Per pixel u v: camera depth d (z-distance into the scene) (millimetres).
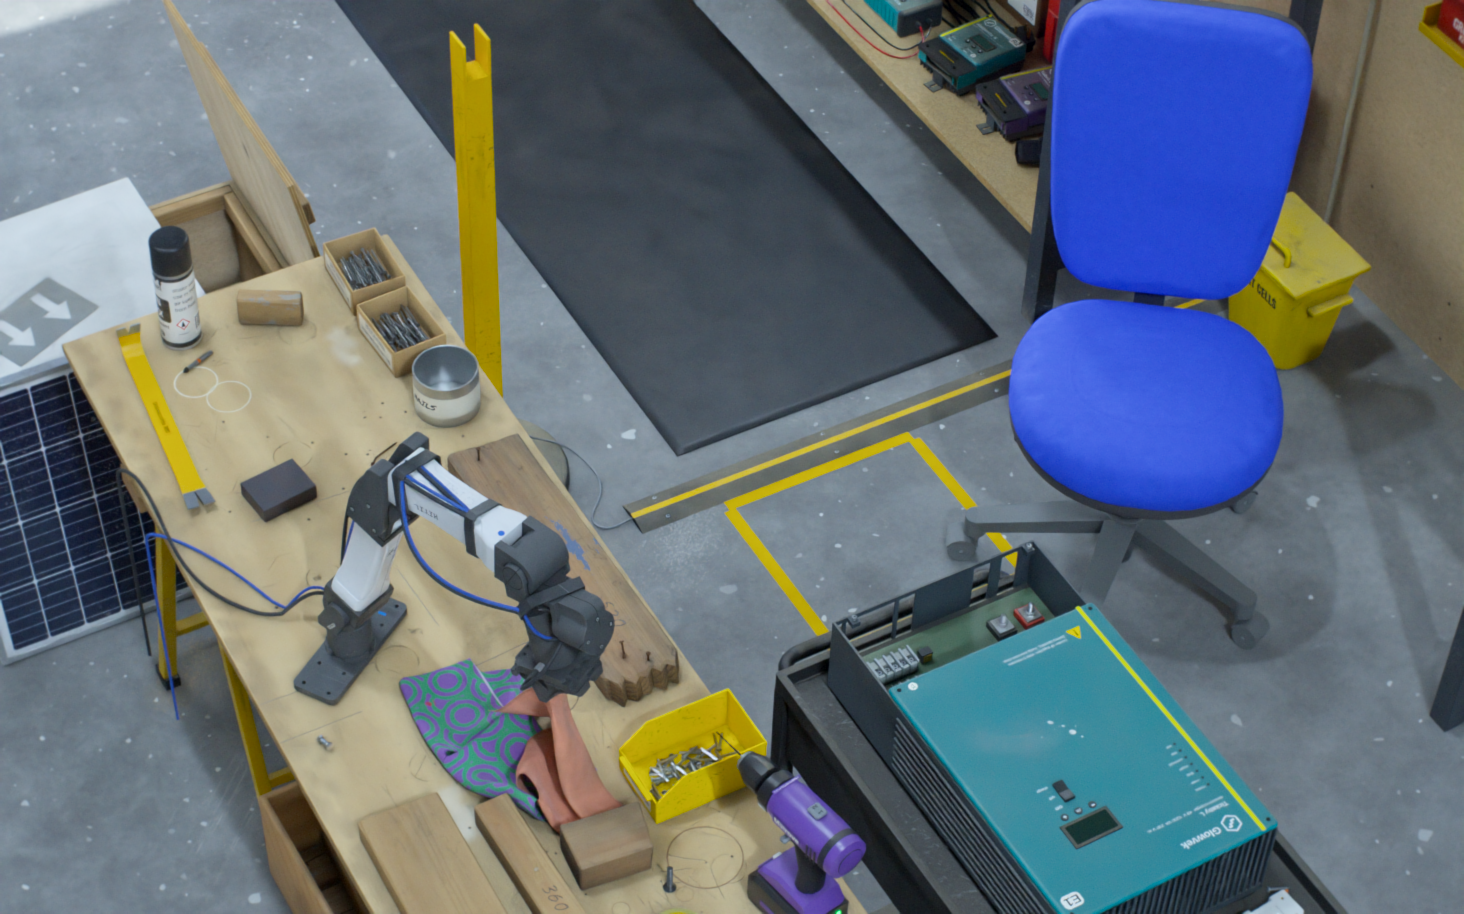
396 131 5835
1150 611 4925
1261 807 3436
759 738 3623
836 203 5706
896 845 3550
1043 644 3621
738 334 5409
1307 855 4542
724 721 3713
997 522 4925
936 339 5418
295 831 4396
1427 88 5162
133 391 4147
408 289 4258
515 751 3658
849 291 5510
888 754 3629
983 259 5599
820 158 5810
